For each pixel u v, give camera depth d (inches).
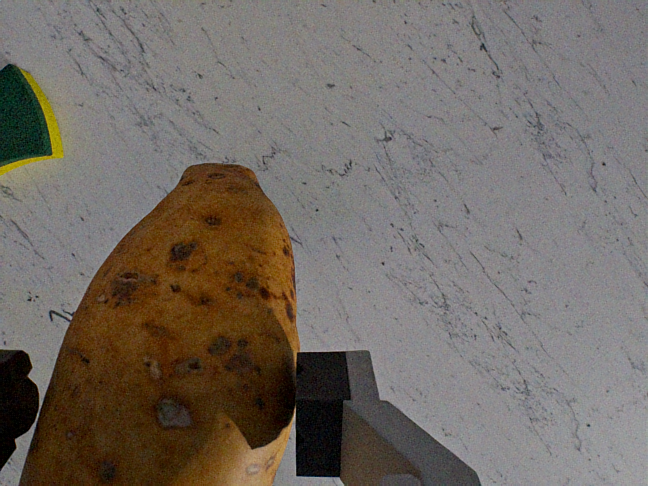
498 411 15.62
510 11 14.83
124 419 3.22
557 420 15.66
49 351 15.34
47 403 3.65
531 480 15.78
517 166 15.13
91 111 14.89
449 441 15.66
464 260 15.30
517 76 14.96
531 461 15.73
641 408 15.66
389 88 14.94
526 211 15.22
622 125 15.08
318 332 15.39
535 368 15.54
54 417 3.40
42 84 14.82
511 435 15.67
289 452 15.63
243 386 3.53
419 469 2.68
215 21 14.76
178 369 3.41
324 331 15.39
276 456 3.81
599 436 15.71
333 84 14.92
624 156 15.14
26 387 3.96
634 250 15.33
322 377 3.52
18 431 3.85
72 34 14.74
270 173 15.07
